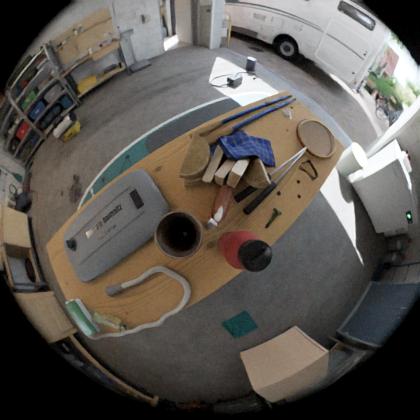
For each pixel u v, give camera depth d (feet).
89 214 1.141
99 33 2.980
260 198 1.353
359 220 3.924
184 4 4.764
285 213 1.394
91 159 4.176
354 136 5.735
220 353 2.199
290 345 1.731
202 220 1.331
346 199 4.219
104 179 3.813
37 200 3.217
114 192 1.261
